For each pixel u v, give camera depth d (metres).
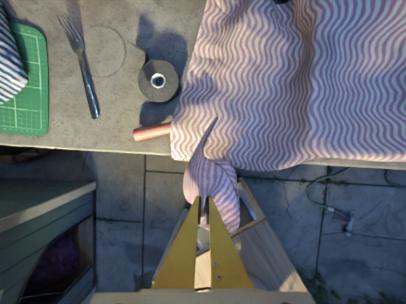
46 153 1.341
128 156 1.366
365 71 0.390
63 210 1.074
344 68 0.377
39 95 0.488
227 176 0.209
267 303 0.075
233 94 0.435
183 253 0.125
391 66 0.395
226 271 0.113
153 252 1.426
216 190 0.202
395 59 0.391
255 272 0.699
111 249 1.434
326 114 0.364
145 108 0.488
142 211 1.400
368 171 1.330
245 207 1.120
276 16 0.425
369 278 1.399
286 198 1.363
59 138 0.501
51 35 0.478
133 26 0.471
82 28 0.475
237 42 0.413
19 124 0.497
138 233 1.417
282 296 0.078
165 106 0.486
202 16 0.464
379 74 0.396
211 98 0.441
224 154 0.486
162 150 0.496
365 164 0.486
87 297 1.325
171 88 0.457
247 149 0.480
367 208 1.353
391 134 0.376
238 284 0.105
